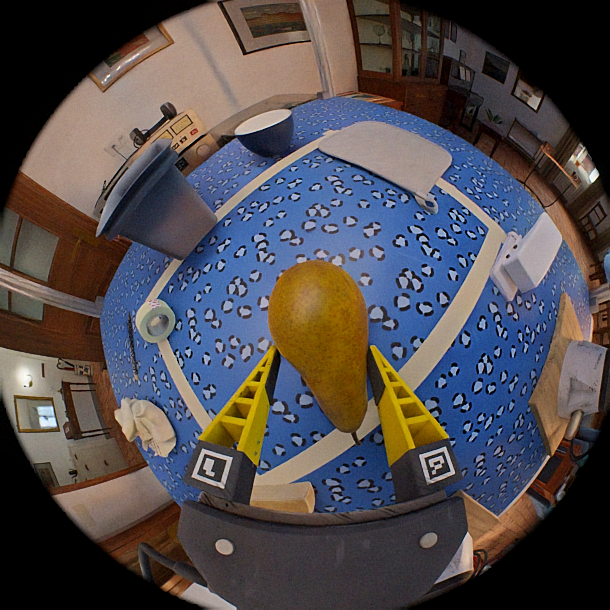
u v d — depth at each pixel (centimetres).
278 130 18.4
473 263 14.8
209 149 37.0
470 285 14.5
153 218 14.0
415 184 17.4
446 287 15.1
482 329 13.2
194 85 26.1
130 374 21.4
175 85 20.5
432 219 16.8
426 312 15.1
